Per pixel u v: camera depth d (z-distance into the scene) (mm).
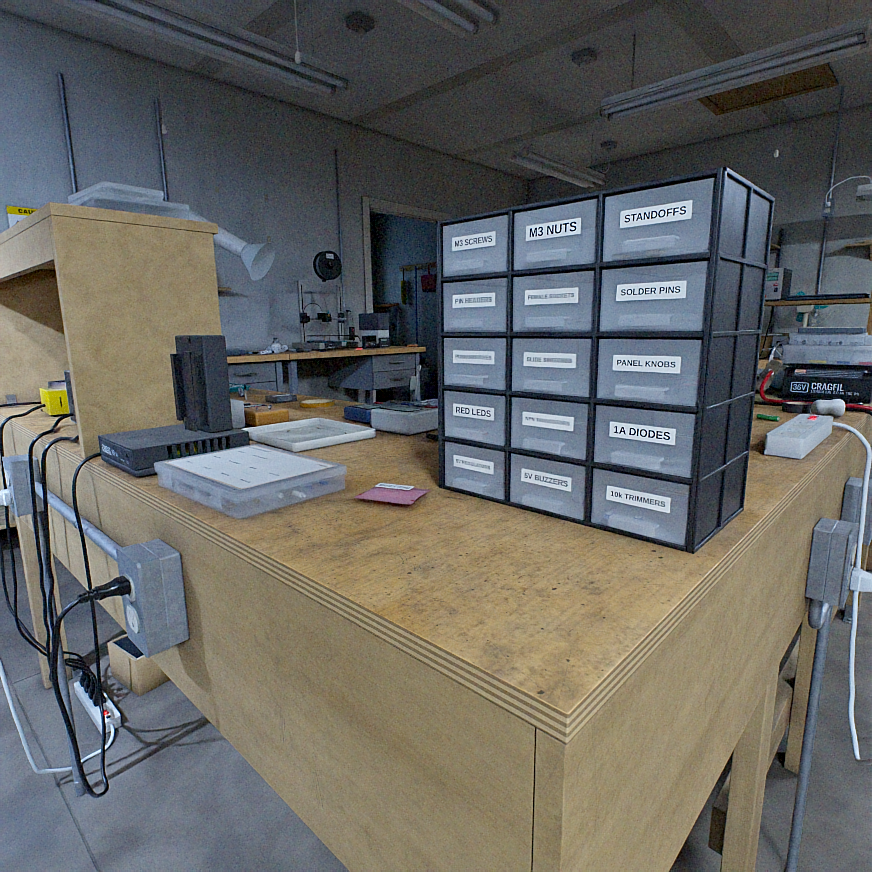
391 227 7588
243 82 3537
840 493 1005
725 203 431
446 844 369
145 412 914
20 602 2170
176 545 638
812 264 4388
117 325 868
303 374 4232
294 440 963
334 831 475
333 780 463
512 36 3015
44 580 1160
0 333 1439
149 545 650
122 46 3069
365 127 4363
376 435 1011
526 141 4745
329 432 1032
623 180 5316
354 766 437
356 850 454
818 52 2450
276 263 3954
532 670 318
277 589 482
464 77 3504
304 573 447
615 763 341
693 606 419
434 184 4993
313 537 524
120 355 877
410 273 7468
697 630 437
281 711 512
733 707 568
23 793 1273
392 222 7561
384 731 400
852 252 4205
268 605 499
